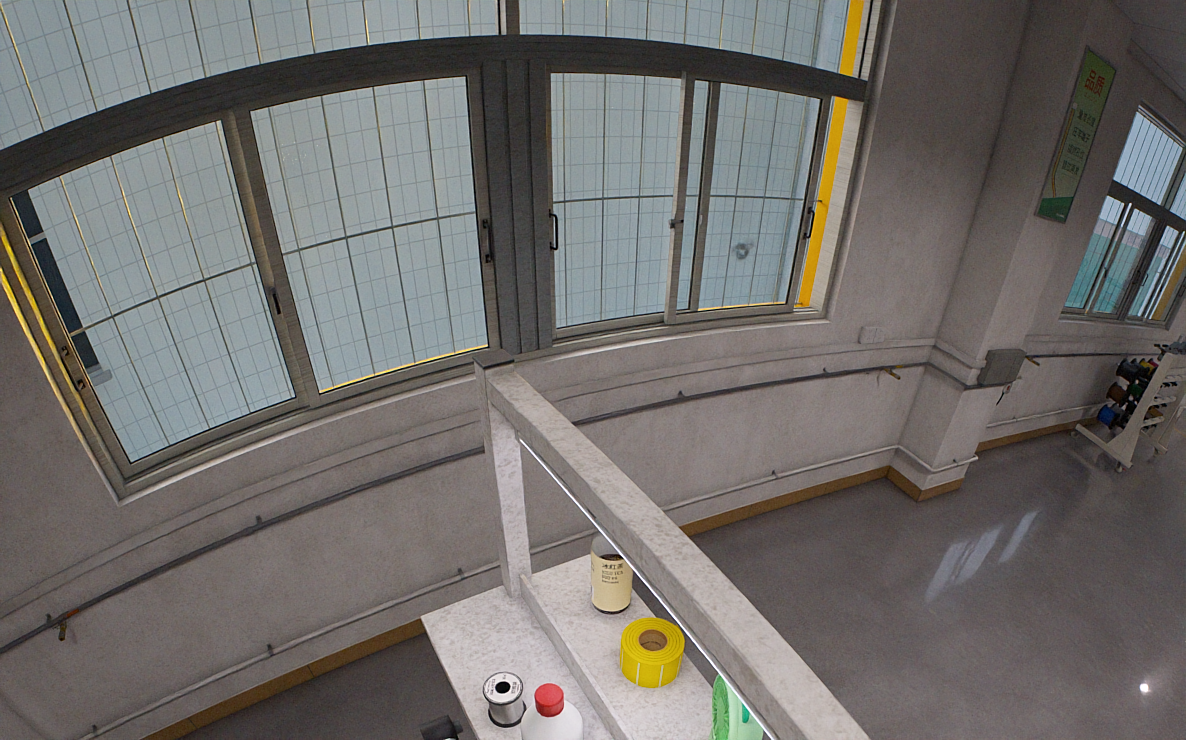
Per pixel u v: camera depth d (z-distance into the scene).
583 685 0.861
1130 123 1.900
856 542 3.228
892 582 3.046
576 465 0.546
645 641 0.895
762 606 2.903
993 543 3.317
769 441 2.911
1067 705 2.597
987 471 3.835
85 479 1.440
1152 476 4.203
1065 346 3.450
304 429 1.773
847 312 2.435
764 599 2.931
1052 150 1.675
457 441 2.110
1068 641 2.857
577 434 0.580
